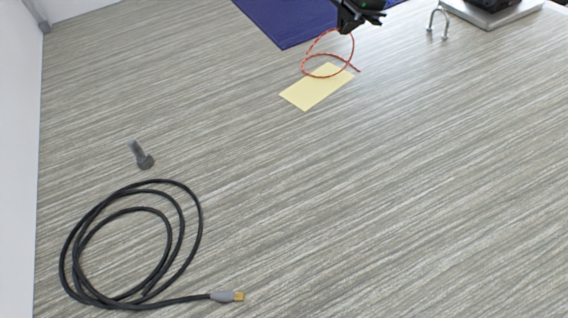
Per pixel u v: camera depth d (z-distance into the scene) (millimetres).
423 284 454
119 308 486
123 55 955
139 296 498
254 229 543
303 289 472
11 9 951
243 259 512
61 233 590
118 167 674
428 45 789
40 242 584
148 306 478
